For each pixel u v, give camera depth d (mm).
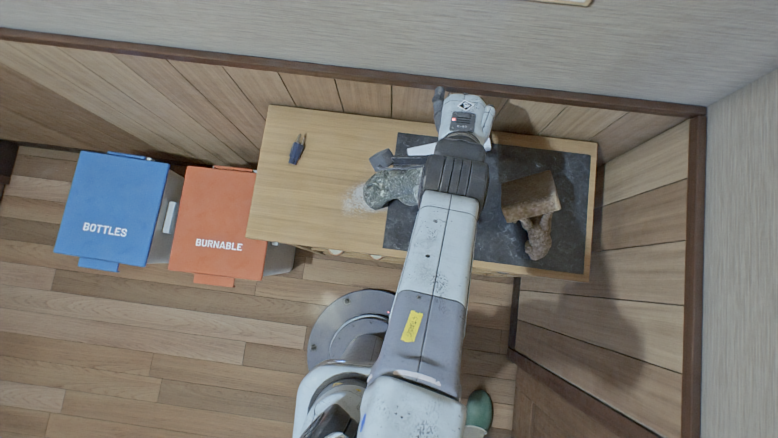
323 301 1574
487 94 691
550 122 791
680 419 629
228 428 1516
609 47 548
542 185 731
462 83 680
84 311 1591
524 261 814
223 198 1183
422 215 402
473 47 589
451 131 549
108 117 1139
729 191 600
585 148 845
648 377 714
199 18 609
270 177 854
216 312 1578
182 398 1535
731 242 584
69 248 1173
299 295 1579
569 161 841
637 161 833
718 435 566
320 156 857
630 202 839
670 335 673
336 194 845
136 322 1580
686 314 632
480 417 1448
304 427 661
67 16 655
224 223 1172
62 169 1677
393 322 318
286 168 855
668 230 711
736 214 582
